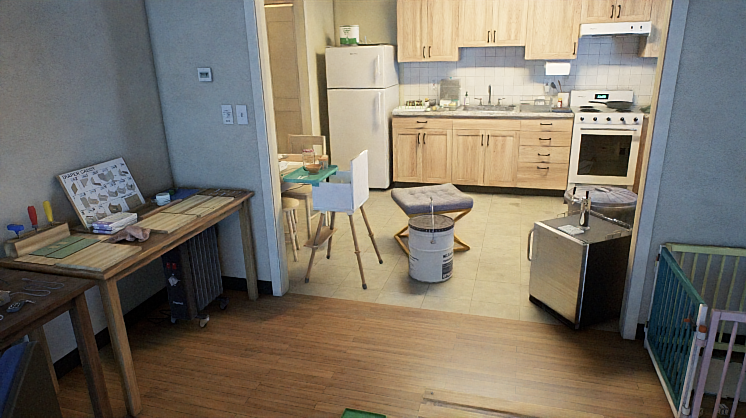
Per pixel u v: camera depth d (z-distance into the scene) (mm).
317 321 3013
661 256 2462
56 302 1799
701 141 2360
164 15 2944
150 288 3156
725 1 2168
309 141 4410
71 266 2073
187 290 2837
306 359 2648
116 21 2760
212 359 2671
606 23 4726
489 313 3048
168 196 2893
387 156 5591
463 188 5549
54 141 2436
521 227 4446
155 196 3062
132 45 2884
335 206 3310
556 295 2920
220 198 2938
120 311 2140
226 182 3186
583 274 2724
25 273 2035
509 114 5065
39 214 2383
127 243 2325
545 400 2296
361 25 5836
